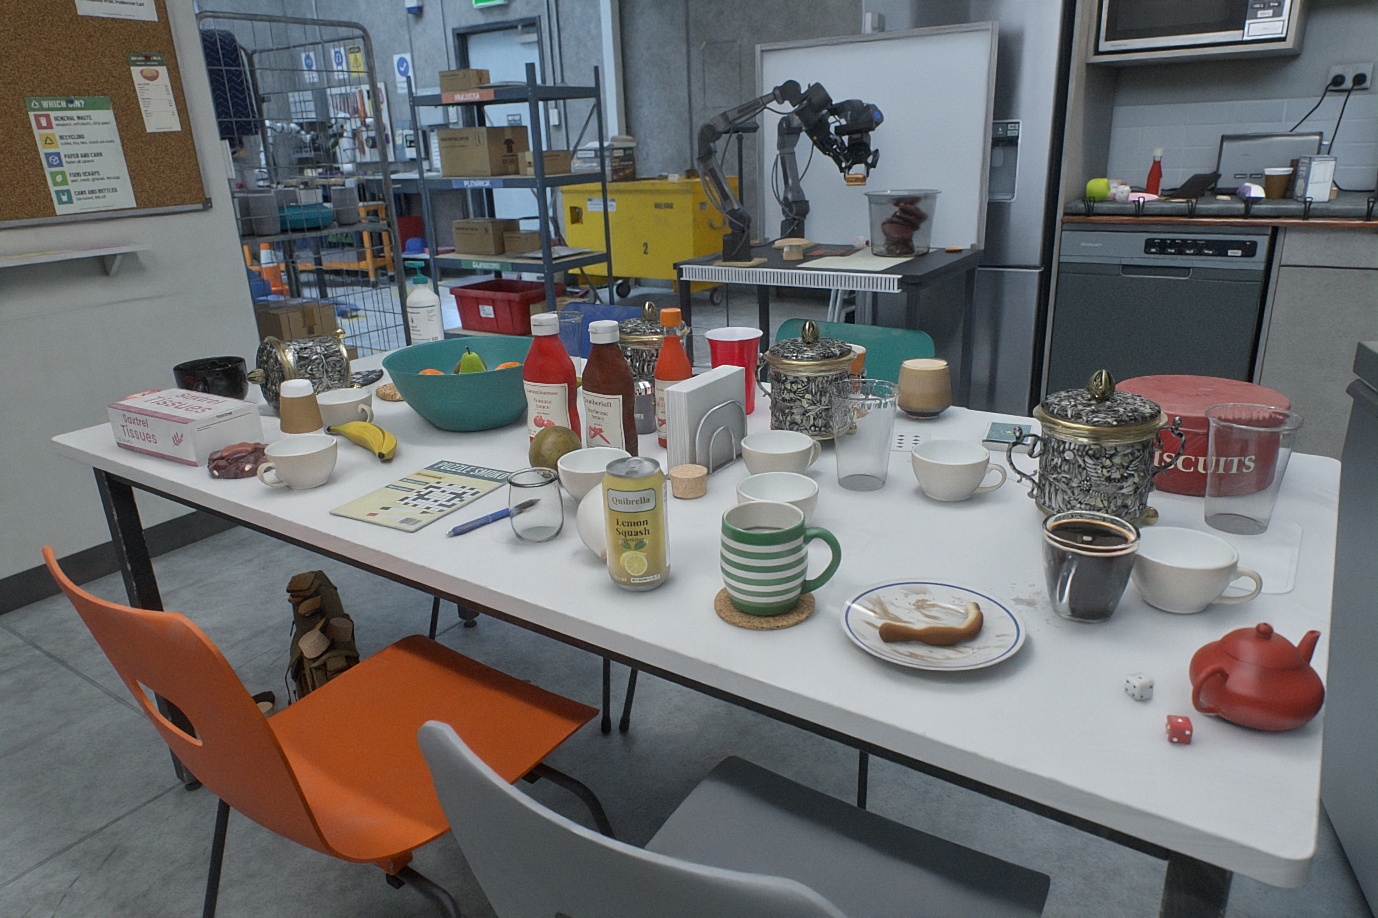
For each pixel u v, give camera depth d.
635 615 0.900
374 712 1.276
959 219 3.072
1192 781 0.645
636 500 0.904
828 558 1.001
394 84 8.435
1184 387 1.194
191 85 2.720
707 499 1.175
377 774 1.157
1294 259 2.789
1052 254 3.244
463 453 1.389
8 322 2.436
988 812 1.653
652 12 6.688
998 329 3.268
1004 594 0.909
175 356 2.806
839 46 3.121
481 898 1.513
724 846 1.004
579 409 1.587
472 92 4.575
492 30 7.672
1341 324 2.770
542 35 7.314
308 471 1.251
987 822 1.629
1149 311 2.999
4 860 1.641
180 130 2.701
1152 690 0.735
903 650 0.808
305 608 1.920
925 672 0.786
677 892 0.521
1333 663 1.583
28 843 1.679
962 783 0.756
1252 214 2.799
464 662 1.375
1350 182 3.116
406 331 3.686
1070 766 0.665
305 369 1.609
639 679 2.102
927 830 1.617
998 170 3.186
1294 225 2.693
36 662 2.283
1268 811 0.615
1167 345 2.998
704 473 1.177
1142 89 3.387
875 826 1.020
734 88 6.494
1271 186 2.914
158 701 1.735
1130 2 2.900
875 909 0.918
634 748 1.866
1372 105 3.024
